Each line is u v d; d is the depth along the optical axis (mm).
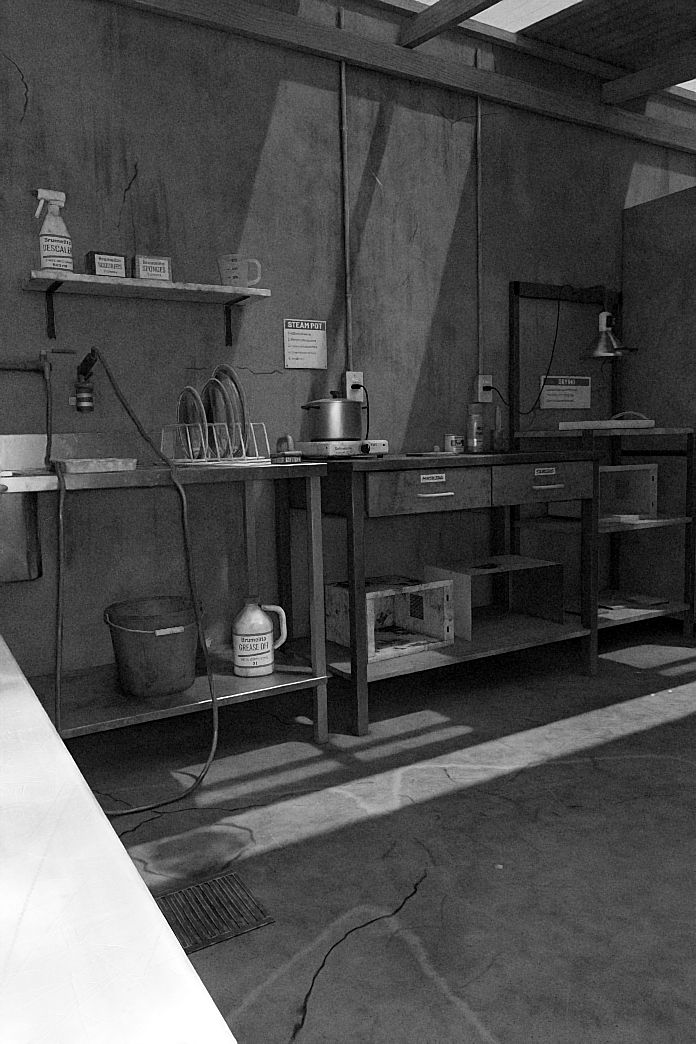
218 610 2812
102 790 2124
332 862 1735
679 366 3520
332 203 2920
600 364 3727
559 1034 1222
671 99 3838
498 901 1574
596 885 1621
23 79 2350
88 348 2508
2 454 2391
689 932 1462
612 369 3763
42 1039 122
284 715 2665
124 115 2509
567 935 1462
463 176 3222
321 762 2271
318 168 2879
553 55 3267
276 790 2097
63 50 2401
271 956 1424
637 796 2010
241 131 2715
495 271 3350
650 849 1755
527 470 2722
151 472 2042
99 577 2584
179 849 1805
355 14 2907
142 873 1710
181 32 2582
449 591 2778
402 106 3044
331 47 2818
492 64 3254
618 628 3722
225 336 2740
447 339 3246
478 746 2358
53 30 2382
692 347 3456
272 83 2760
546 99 3363
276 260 2821
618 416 3542
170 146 2592
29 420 2434
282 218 2820
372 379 3072
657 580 3711
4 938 148
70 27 2406
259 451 2846
